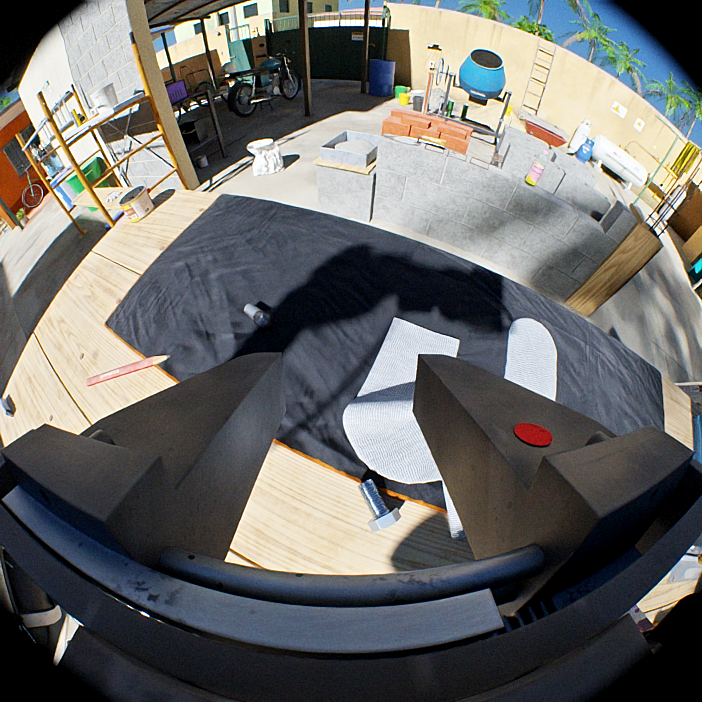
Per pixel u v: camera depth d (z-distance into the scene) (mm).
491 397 61
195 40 3525
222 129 2818
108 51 553
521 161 1158
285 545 217
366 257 382
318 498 242
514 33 2020
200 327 326
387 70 3124
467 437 53
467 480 50
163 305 342
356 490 246
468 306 347
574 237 1079
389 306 344
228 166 2150
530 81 2816
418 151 1149
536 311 349
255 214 431
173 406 53
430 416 81
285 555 212
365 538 223
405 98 3242
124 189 1422
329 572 205
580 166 1250
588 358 315
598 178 2962
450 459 61
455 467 58
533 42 1988
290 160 2143
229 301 344
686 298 1714
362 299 348
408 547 218
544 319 343
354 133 1467
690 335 1416
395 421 248
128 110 1130
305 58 2055
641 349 1304
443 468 65
